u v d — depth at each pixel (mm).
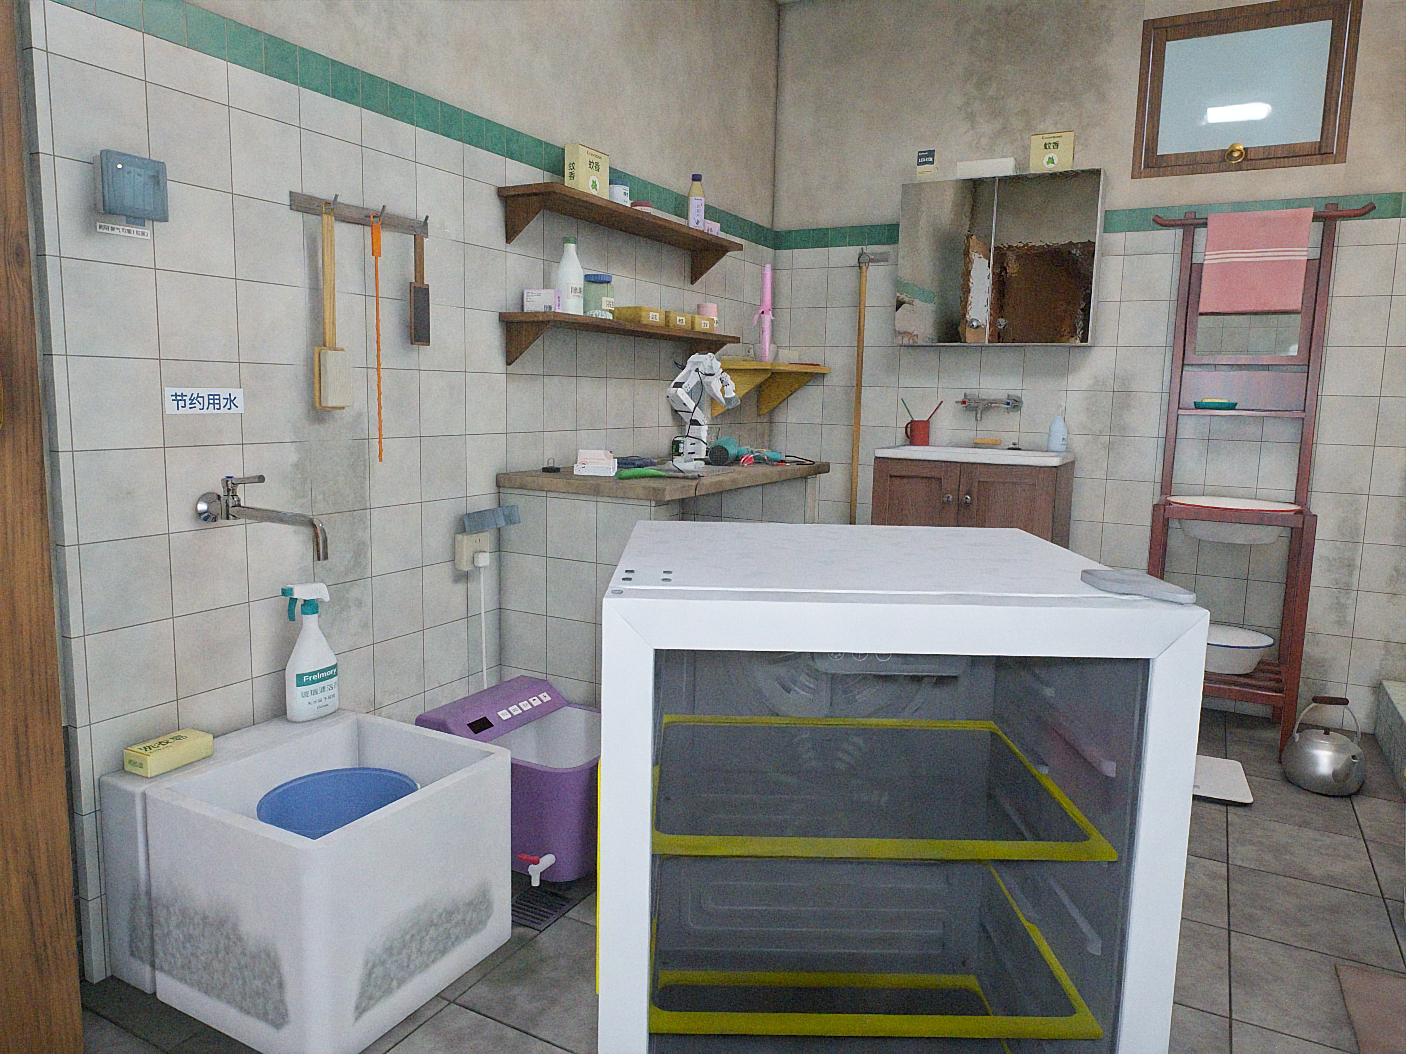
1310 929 1872
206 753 1670
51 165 1451
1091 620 754
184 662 1709
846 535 1106
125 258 1560
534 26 2440
